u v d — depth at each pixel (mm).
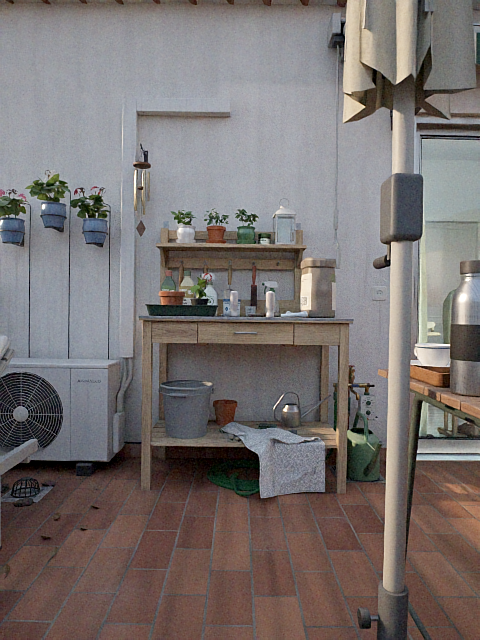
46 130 2746
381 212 866
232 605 1360
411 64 718
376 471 2413
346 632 1246
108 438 2461
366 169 2748
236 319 2198
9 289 2762
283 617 1308
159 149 2747
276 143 2746
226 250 2685
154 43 2736
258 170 2749
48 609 1323
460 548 1710
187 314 2235
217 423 2615
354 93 805
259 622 1285
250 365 2769
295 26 2734
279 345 2767
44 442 2667
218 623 1278
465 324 777
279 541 1755
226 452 2766
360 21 777
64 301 2763
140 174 2750
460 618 1305
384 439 2776
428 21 729
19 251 2758
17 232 2593
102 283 2761
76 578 1484
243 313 2699
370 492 2257
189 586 1453
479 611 1337
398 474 830
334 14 2582
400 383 828
